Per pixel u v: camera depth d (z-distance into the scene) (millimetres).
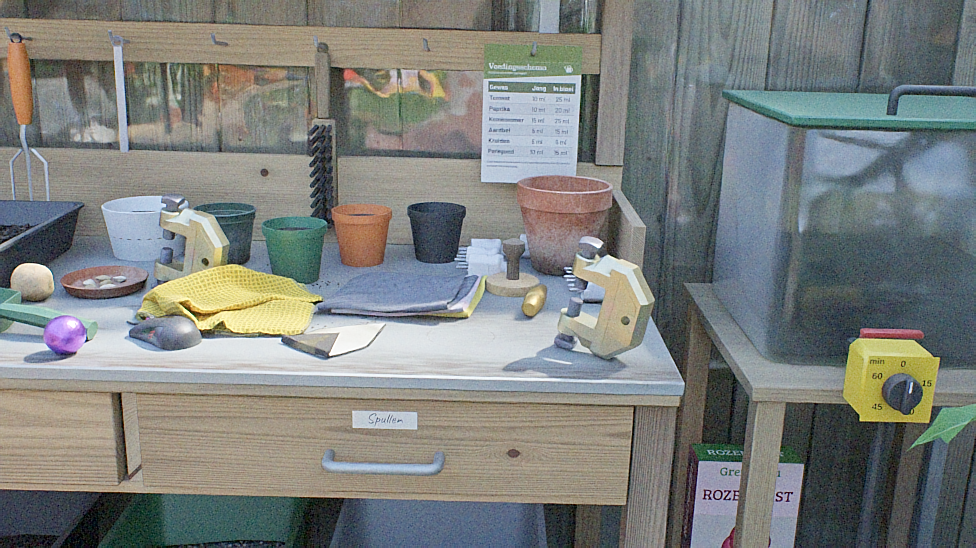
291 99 1543
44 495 1510
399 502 1510
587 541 1641
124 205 1448
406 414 1012
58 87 1539
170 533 1524
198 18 1507
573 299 1058
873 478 1093
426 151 1565
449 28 1510
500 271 1326
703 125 1550
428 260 1414
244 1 1500
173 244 1404
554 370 1011
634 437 1028
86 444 1025
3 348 1031
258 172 1489
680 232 1601
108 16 1508
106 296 1207
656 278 1623
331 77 1532
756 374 1149
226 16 1507
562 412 1011
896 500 1588
